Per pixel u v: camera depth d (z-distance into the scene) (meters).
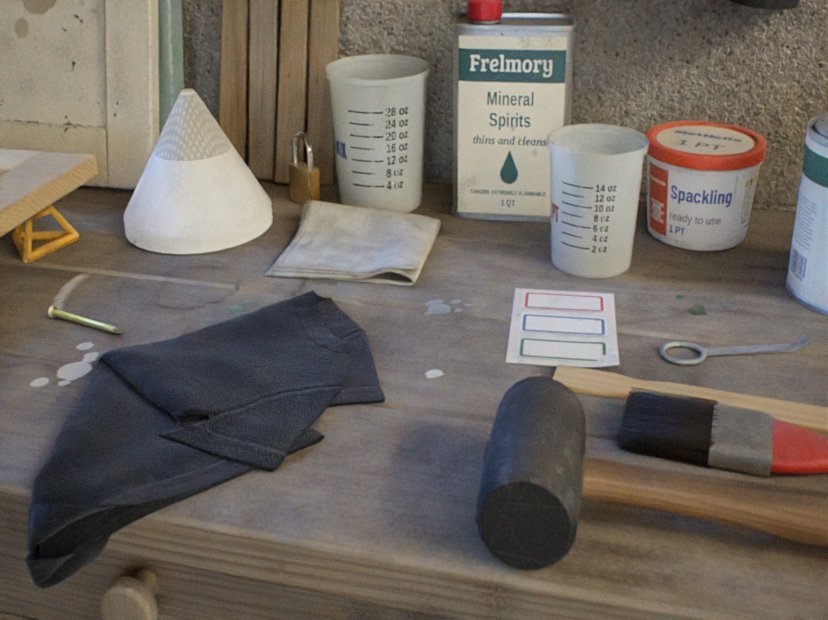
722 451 0.602
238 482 0.606
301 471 0.615
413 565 0.541
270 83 1.080
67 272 0.892
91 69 1.070
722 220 0.893
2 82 1.102
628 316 0.795
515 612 0.532
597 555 0.541
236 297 0.840
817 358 0.730
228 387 0.688
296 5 1.064
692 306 0.809
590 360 0.729
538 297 0.825
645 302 0.817
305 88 1.074
